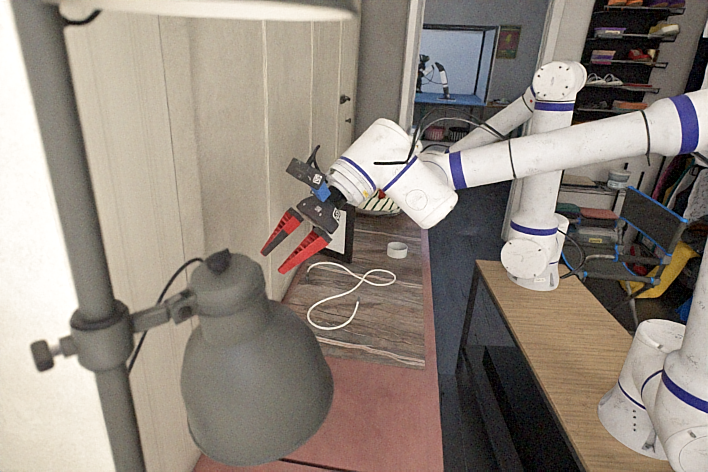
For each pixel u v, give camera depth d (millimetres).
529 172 905
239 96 870
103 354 326
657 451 1026
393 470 822
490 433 1665
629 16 2915
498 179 933
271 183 1120
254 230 1045
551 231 1502
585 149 848
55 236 458
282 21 1097
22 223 459
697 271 2703
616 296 2893
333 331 1205
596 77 2990
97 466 598
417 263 1600
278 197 1198
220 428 400
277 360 402
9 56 390
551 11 2988
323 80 1683
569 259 2501
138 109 537
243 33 857
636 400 1043
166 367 672
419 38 3059
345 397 986
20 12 242
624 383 1076
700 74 2524
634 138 816
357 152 846
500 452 1589
